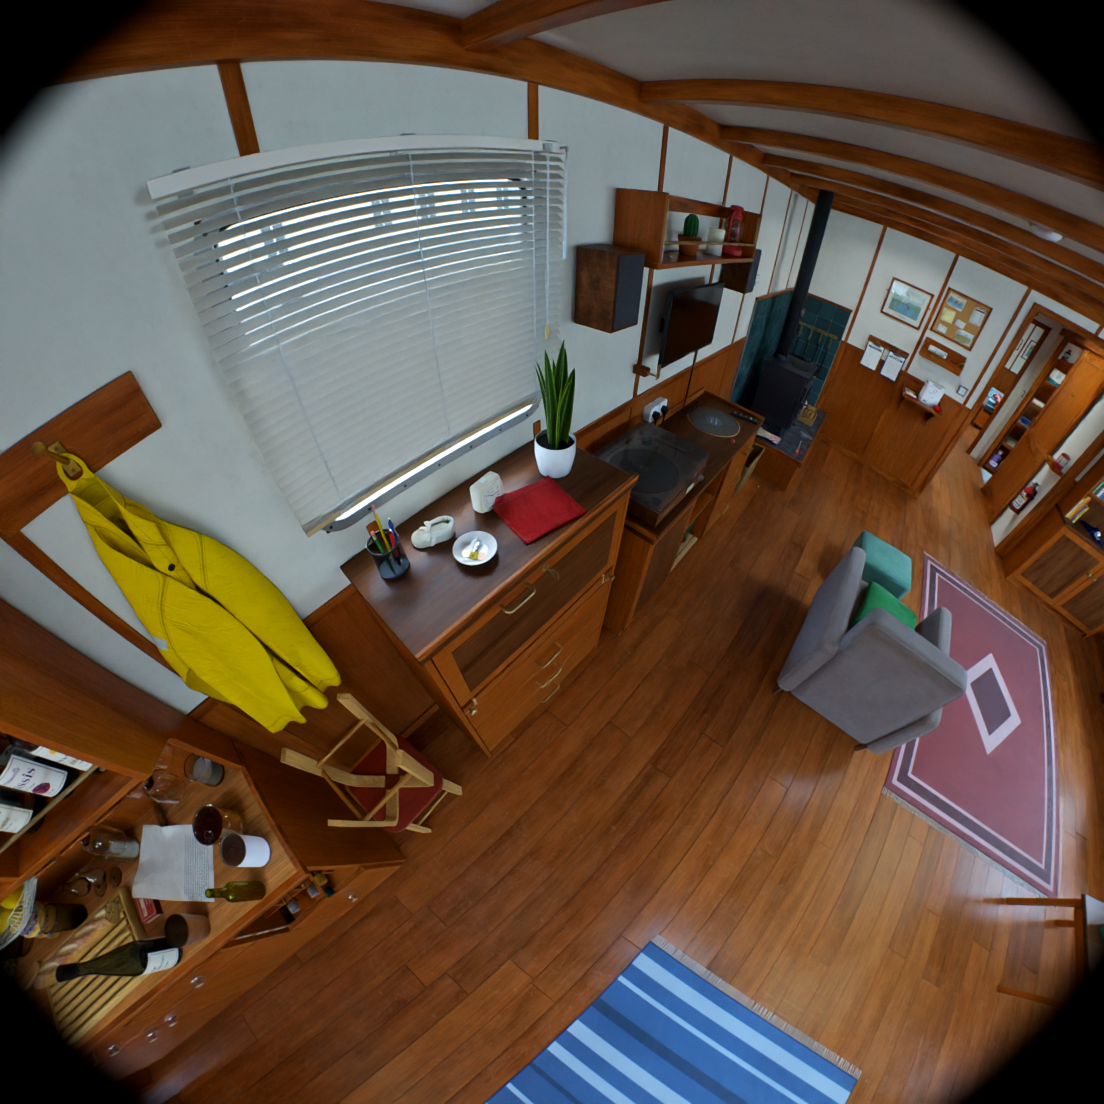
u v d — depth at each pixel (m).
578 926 1.180
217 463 0.571
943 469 3.333
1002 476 2.731
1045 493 1.935
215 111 0.247
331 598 0.971
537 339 0.981
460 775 1.608
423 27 0.314
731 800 1.502
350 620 1.073
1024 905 0.822
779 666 1.934
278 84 0.274
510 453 1.235
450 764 1.639
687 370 1.906
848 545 2.514
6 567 0.301
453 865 1.341
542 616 1.191
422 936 1.123
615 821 1.478
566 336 1.120
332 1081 0.652
